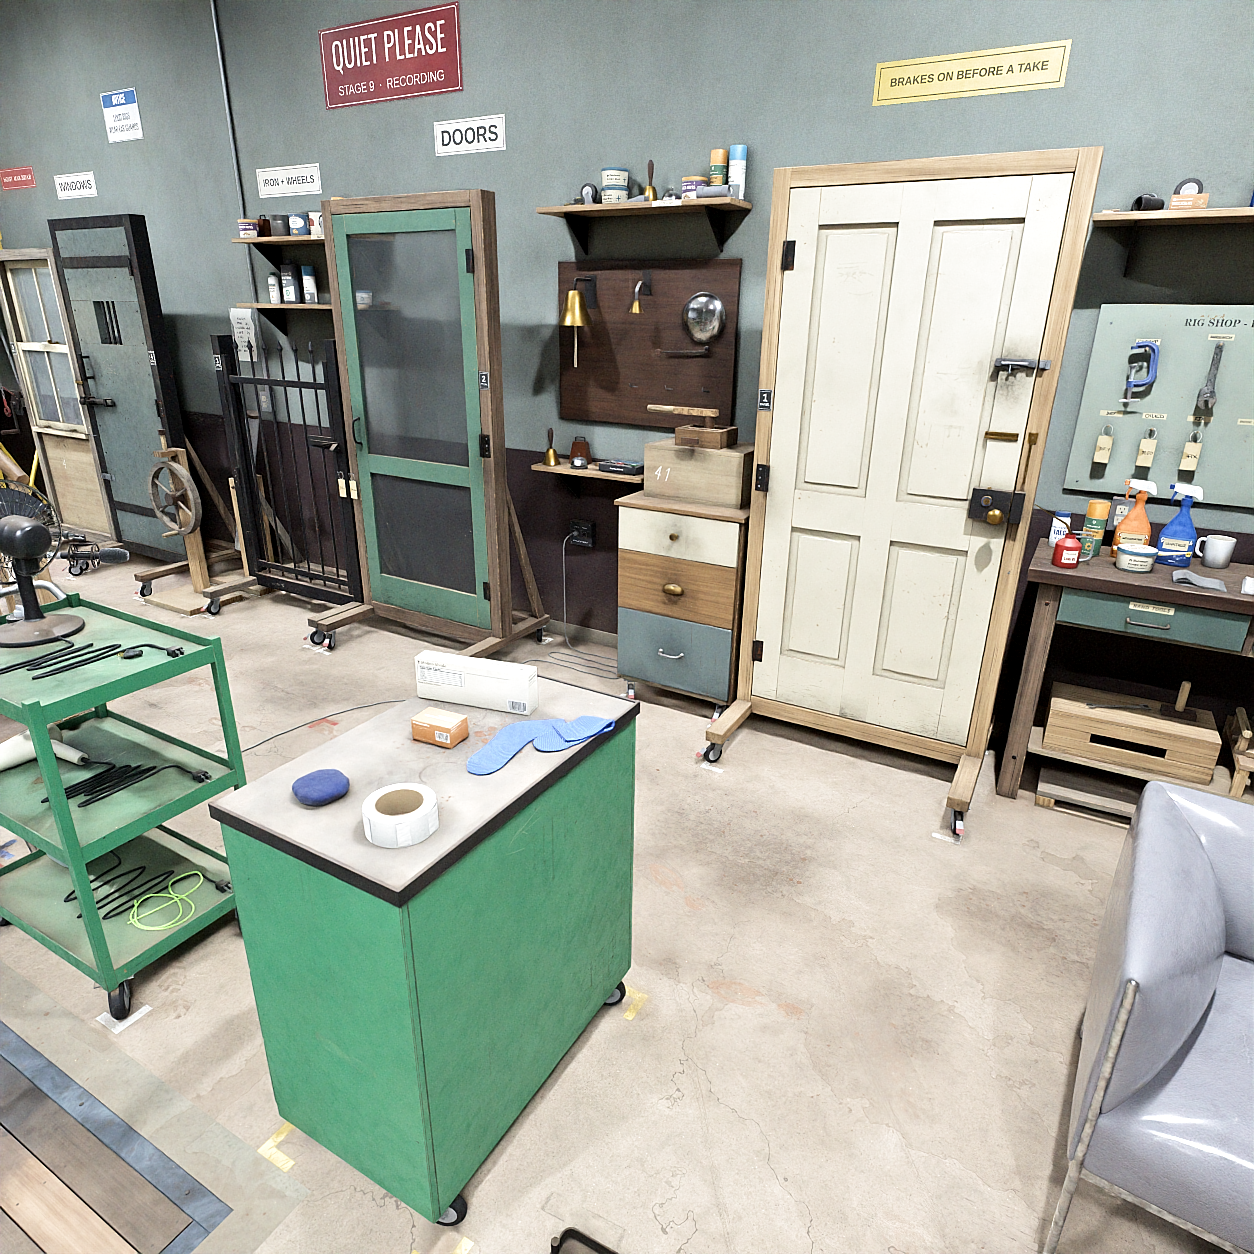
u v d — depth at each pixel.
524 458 4.166
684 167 3.319
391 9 3.762
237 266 4.784
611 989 1.967
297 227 4.314
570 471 3.768
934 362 2.626
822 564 3.023
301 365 4.772
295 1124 1.633
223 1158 1.683
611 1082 1.862
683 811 2.875
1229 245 2.555
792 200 2.678
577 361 3.820
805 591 3.090
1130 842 1.648
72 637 2.106
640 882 2.515
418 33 3.727
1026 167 2.344
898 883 2.529
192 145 4.663
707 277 3.390
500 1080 1.576
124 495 5.226
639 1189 1.636
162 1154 1.689
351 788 1.449
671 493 3.366
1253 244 2.526
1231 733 2.786
